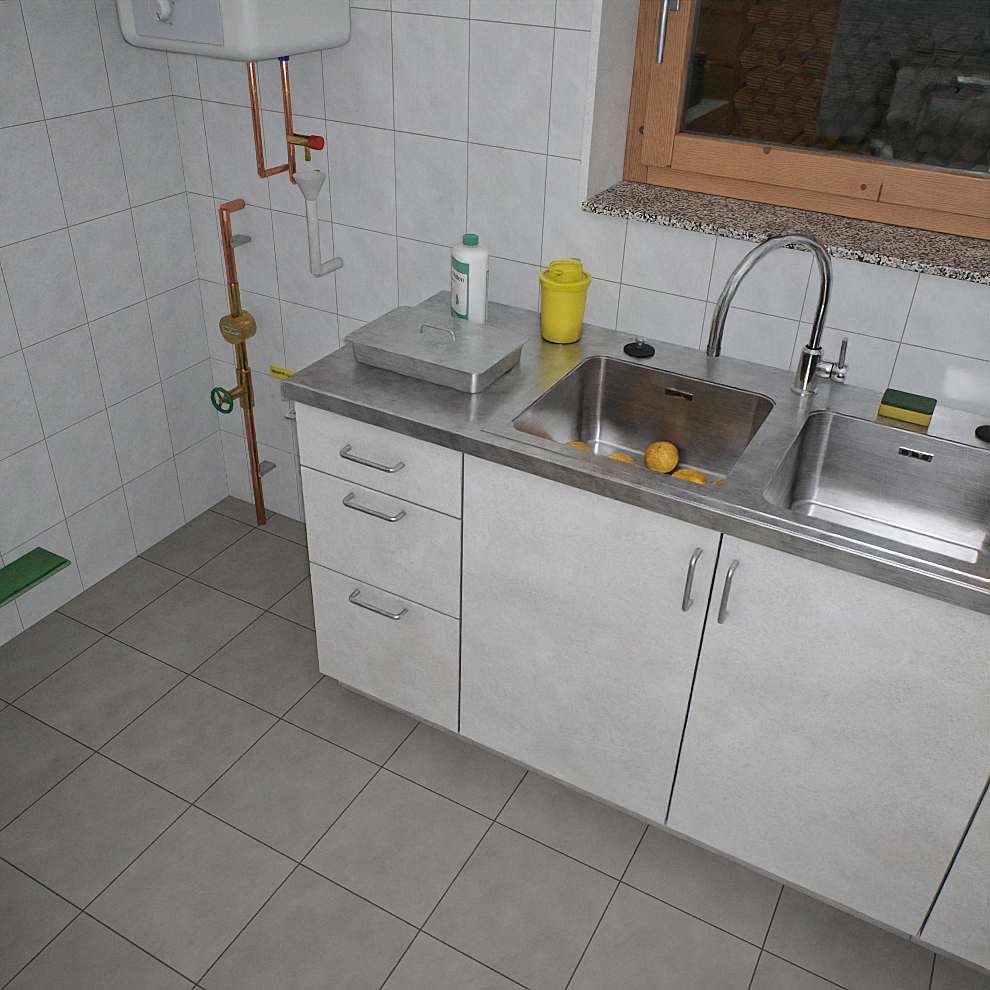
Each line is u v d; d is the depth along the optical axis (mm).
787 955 1844
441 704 2145
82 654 2494
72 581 2665
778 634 1609
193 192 2615
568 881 1967
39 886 1918
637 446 2076
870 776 1653
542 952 1833
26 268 2260
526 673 1960
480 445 1702
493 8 1970
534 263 2199
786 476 1766
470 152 2148
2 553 2431
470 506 1820
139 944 1821
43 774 2157
